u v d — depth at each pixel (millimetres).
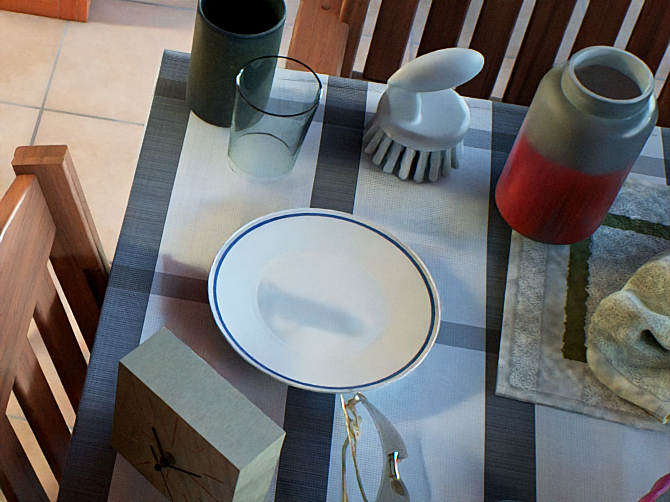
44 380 1133
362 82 1298
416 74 1152
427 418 1066
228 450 906
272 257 1154
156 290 1140
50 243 1133
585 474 1037
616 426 1064
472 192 1213
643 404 1058
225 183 1215
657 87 2415
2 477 1046
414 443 1051
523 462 1042
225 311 1111
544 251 1167
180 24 2499
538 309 1128
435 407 1072
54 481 1907
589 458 1045
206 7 1215
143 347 957
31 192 1088
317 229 1169
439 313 1109
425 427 1061
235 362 1096
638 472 1038
